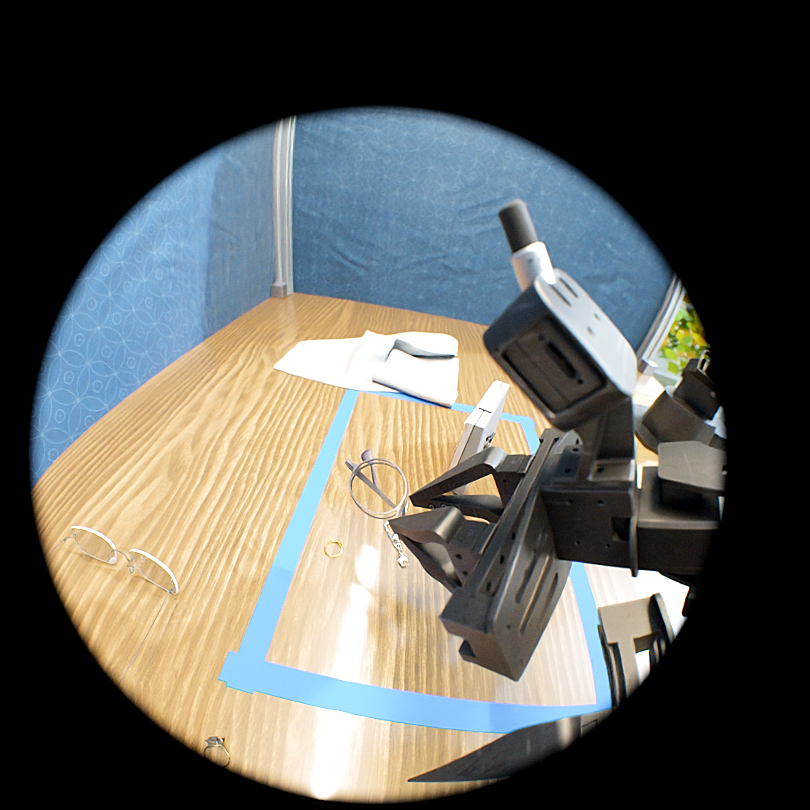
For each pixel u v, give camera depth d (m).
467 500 0.213
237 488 0.336
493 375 0.635
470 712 0.206
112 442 0.361
